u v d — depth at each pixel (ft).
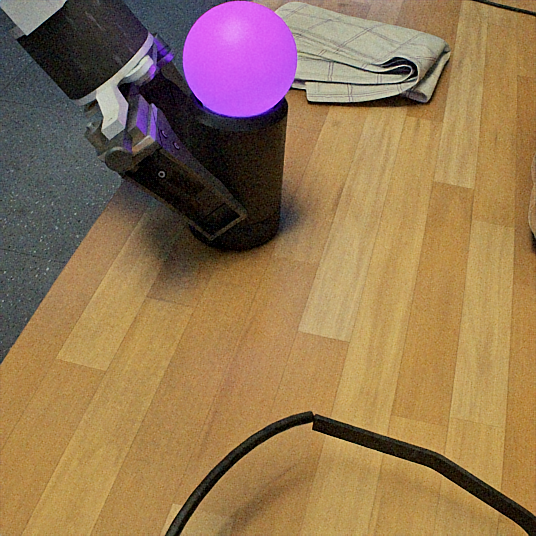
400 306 1.496
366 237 1.643
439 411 1.313
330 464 1.224
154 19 9.270
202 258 1.566
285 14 2.355
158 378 1.333
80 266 1.528
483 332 1.456
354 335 1.434
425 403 1.325
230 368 1.360
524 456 1.250
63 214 6.429
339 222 1.674
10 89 7.905
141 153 1.294
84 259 1.544
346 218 1.686
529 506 1.179
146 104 1.379
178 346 1.390
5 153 7.042
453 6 2.586
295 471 1.211
